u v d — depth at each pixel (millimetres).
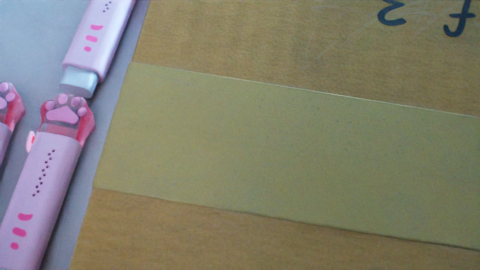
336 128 240
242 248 219
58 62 417
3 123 379
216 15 262
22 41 423
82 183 380
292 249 220
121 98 243
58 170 366
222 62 252
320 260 218
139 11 437
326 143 238
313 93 247
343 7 266
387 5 268
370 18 264
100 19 413
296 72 251
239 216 224
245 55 254
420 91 250
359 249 220
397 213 226
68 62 398
